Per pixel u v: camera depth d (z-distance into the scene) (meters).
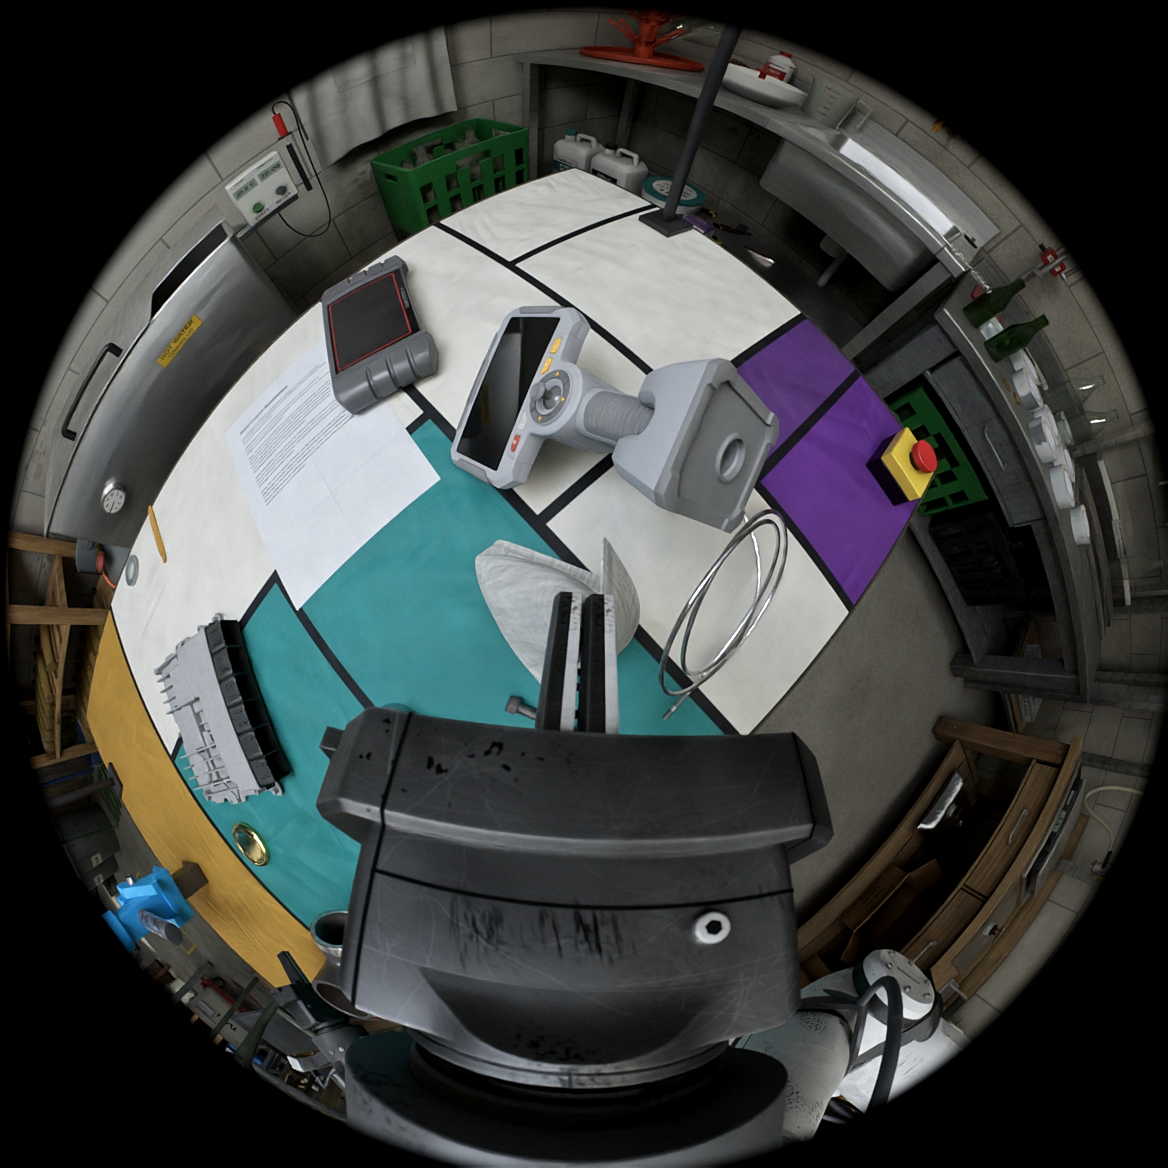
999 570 0.822
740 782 0.068
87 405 0.192
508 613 0.270
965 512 0.877
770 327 0.414
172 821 0.301
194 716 0.309
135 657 0.313
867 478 0.414
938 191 0.327
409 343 0.336
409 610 0.363
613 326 0.395
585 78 0.504
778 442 0.404
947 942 0.445
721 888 0.054
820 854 1.159
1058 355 0.378
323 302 0.328
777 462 0.402
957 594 1.065
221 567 0.342
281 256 0.642
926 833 0.954
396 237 0.895
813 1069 0.051
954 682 1.249
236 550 0.345
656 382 0.194
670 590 0.385
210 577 0.339
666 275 0.406
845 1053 0.057
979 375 0.478
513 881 0.054
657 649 0.381
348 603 0.358
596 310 0.394
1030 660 0.804
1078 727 0.685
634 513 0.385
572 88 0.552
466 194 0.706
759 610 0.392
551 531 0.378
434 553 0.368
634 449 0.201
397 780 0.063
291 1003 0.172
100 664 0.294
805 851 0.071
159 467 0.478
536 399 0.265
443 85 0.328
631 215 0.410
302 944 0.316
